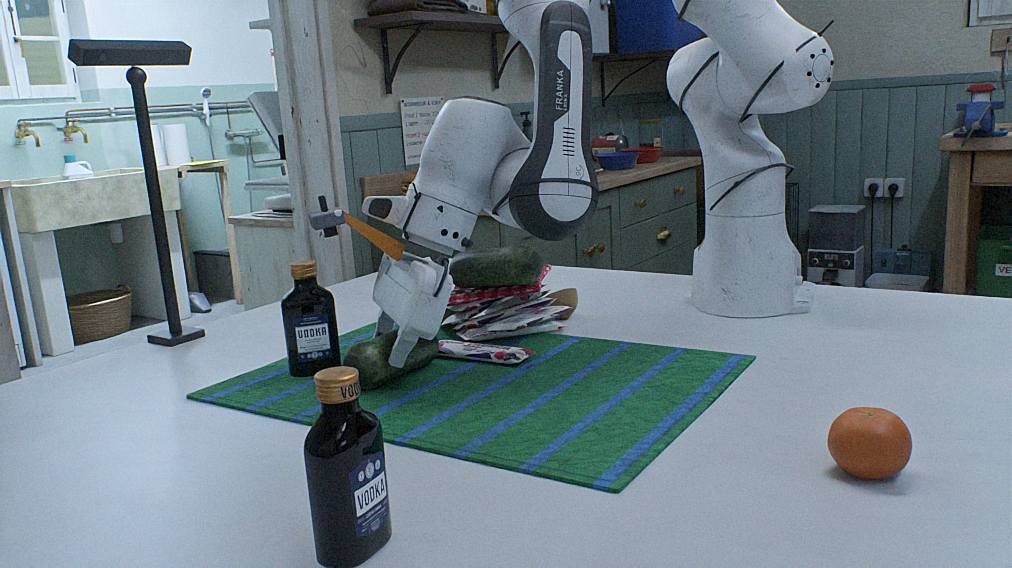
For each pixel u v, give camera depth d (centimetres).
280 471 76.9
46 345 420.4
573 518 65.0
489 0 271.7
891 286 355.2
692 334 110.8
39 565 63.2
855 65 377.6
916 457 71.6
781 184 115.6
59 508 72.4
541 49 90.6
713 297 119.3
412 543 62.9
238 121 557.8
